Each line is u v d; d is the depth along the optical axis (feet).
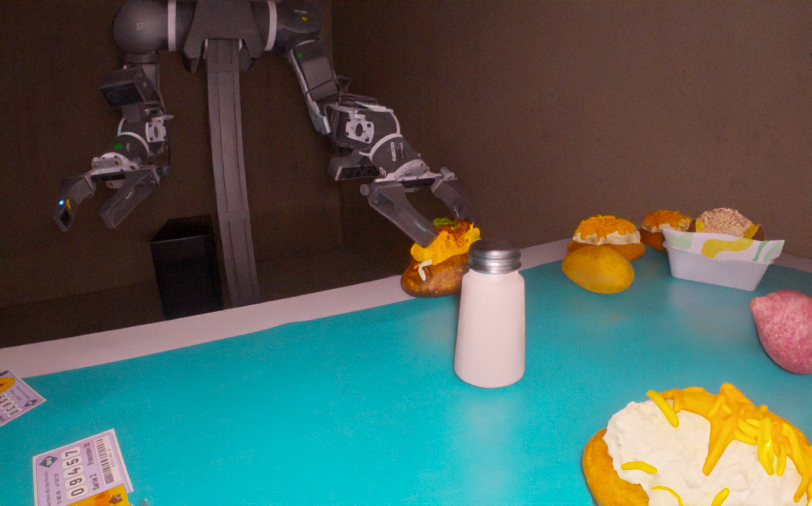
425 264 1.478
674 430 0.420
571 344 1.082
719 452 0.352
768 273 1.493
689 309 1.222
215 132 2.145
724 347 0.907
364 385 0.937
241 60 2.360
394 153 1.593
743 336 0.949
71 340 1.115
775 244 1.175
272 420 0.796
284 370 1.006
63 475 0.533
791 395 0.655
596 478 0.488
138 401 0.822
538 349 1.072
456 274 1.473
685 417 0.424
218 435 0.732
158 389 0.883
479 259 0.848
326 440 0.731
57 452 0.588
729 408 0.397
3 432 0.597
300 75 2.255
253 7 2.052
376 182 1.447
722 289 1.374
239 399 0.869
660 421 0.451
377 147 1.627
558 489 0.565
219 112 2.133
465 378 0.907
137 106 1.515
